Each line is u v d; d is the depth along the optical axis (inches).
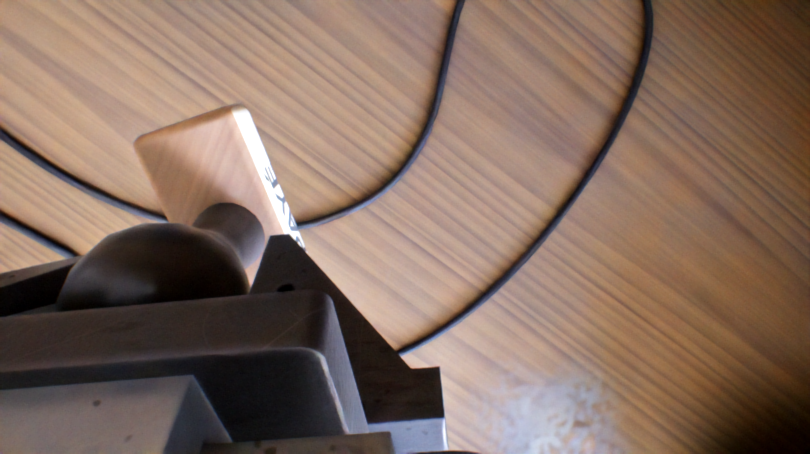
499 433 9.48
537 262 9.34
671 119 9.44
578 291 9.46
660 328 9.69
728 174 9.63
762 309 9.89
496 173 9.15
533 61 9.09
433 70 8.91
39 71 8.23
